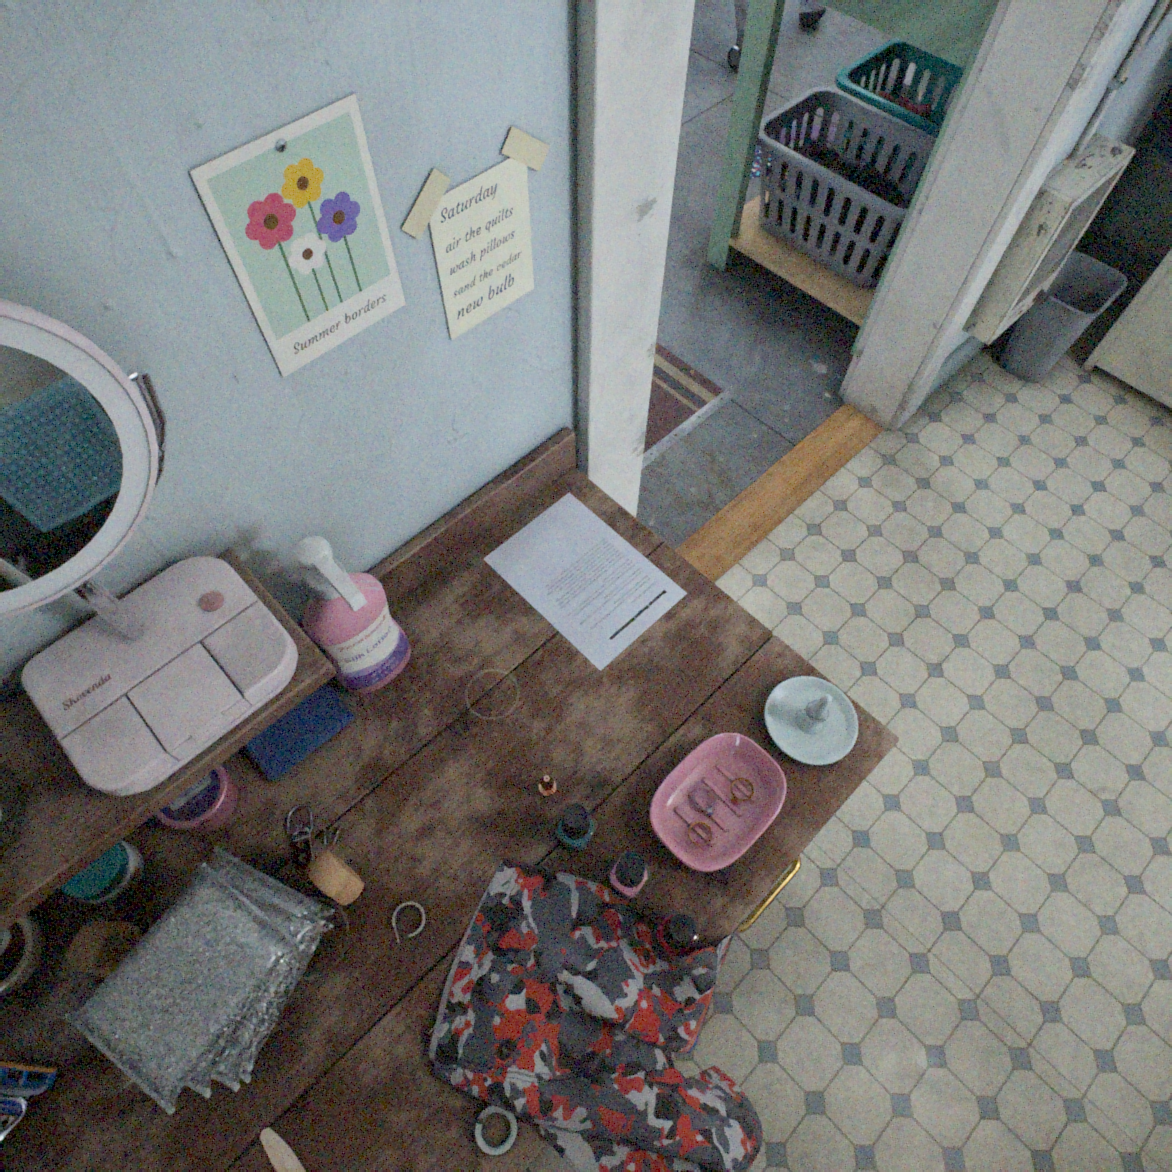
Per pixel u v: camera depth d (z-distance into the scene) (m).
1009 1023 1.358
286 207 0.454
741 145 1.996
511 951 0.632
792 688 0.751
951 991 1.383
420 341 0.606
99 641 0.532
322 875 0.607
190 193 0.413
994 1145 1.273
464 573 0.822
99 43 0.345
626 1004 0.603
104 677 0.519
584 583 0.816
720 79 2.828
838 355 2.148
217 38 0.376
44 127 0.350
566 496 0.871
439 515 0.785
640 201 0.655
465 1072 0.587
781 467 1.952
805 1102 1.302
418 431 0.675
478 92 0.498
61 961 0.641
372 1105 0.592
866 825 1.525
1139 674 1.680
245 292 0.471
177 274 0.436
